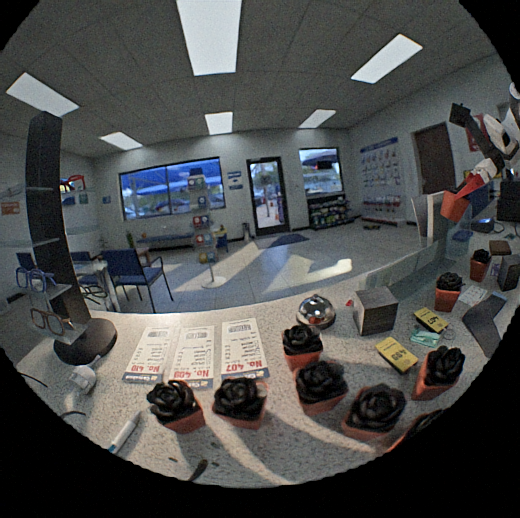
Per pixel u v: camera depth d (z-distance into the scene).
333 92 2.799
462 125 0.204
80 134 2.576
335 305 0.340
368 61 1.792
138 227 4.312
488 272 0.178
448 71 1.427
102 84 1.598
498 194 0.576
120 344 0.248
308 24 1.296
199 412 0.106
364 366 0.166
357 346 0.210
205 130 4.133
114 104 2.127
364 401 0.084
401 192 3.379
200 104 2.845
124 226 4.258
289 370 0.199
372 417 0.059
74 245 3.056
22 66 0.547
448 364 0.060
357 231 3.744
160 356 0.235
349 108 3.508
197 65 1.817
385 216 3.952
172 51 1.492
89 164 3.940
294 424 0.106
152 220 4.360
